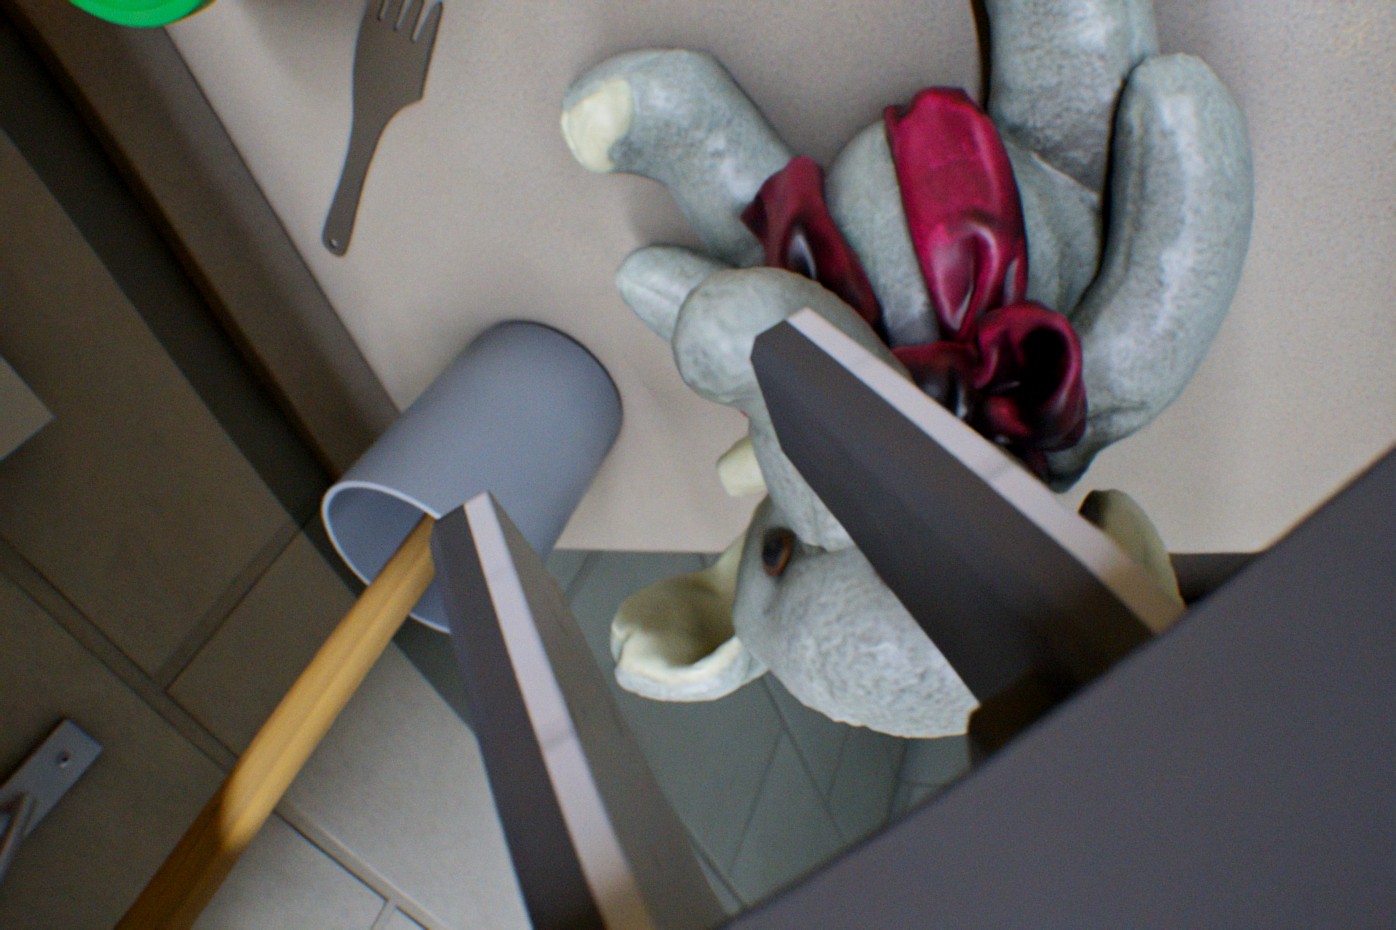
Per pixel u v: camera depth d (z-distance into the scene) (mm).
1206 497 346
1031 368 214
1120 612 56
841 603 191
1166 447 338
